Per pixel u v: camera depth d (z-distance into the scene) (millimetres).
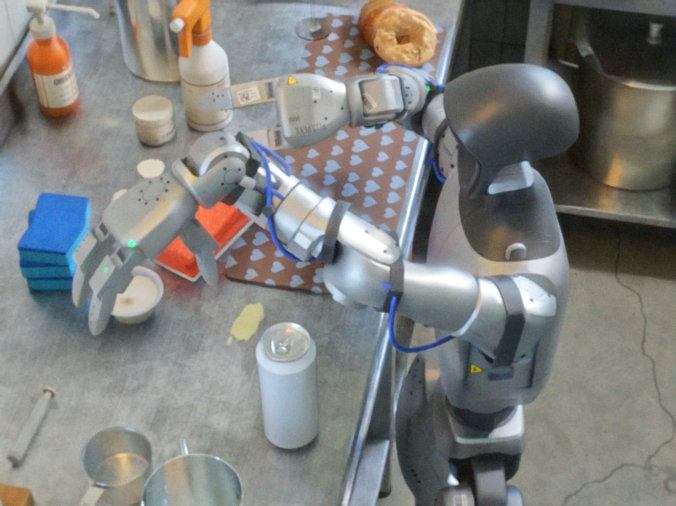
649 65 2611
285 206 1310
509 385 1569
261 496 1502
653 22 2647
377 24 1984
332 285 1328
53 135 1915
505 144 1333
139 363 1632
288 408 1477
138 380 1615
